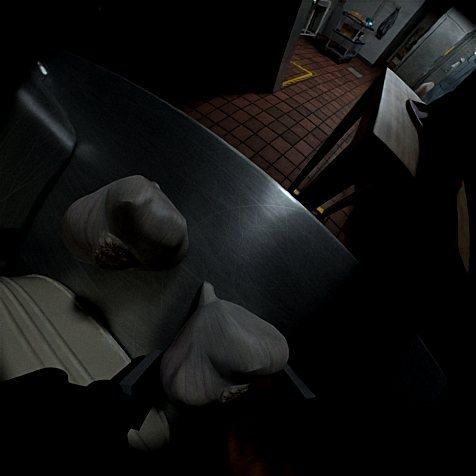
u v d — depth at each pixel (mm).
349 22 1423
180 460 65
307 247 117
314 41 1790
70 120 75
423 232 172
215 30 755
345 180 191
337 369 112
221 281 101
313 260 117
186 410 80
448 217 141
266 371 54
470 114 81
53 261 67
